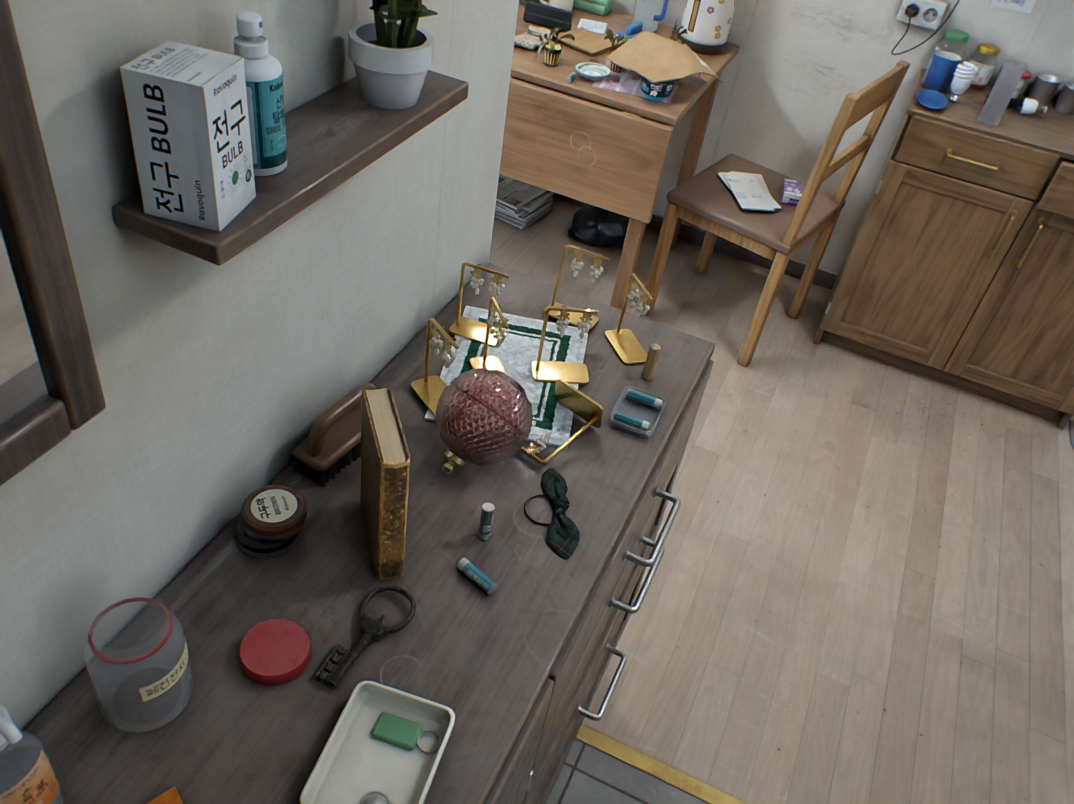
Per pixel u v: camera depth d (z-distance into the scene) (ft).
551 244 10.586
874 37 8.994
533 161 8.489
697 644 6.597
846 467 8.292
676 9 9.608
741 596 6.989
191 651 2.899
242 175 2.246
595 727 5.990
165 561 3.043
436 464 3.671
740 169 9.419
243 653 2.862
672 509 4.010
